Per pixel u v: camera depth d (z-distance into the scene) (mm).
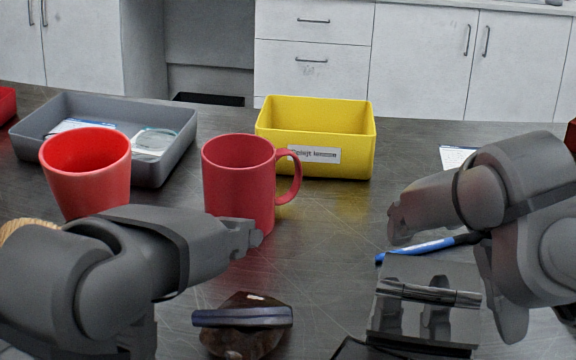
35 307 140
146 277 197
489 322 391
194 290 409
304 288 431
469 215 269
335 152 623
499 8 2002
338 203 581
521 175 233
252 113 819
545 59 2078
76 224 201
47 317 139
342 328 383
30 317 139
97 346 157
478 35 2046
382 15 2020
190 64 2710
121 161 452
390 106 2124
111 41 2036
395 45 2053
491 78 2097
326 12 2014
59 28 2017
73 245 163
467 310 373
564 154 242
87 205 430
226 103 2595
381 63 2073
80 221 201
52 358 130
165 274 217
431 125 824
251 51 2653
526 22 2034
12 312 140
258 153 540
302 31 2034
